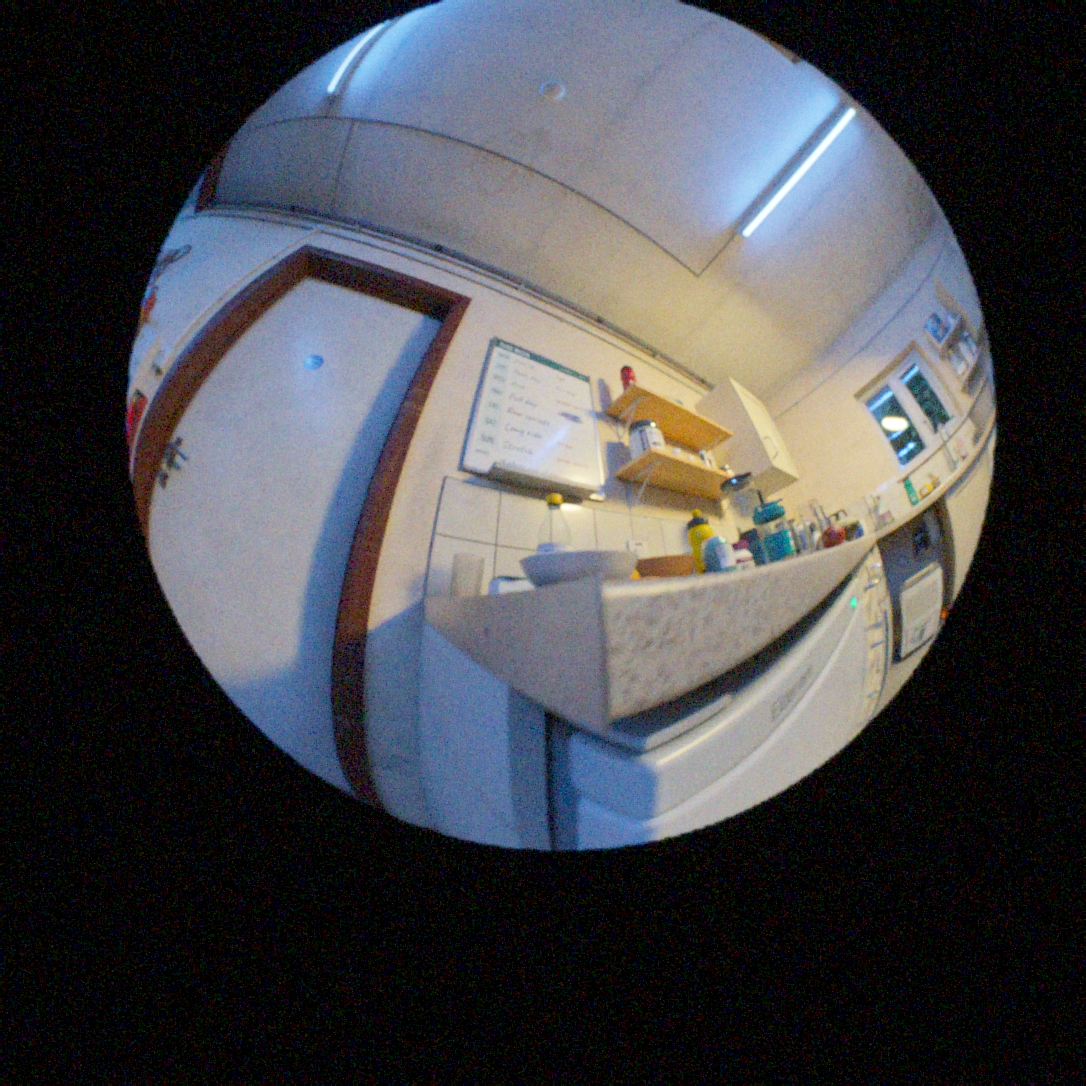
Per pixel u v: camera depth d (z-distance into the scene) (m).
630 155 0.963
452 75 0.578
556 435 0.941
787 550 0.481
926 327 0.809
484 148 0.920
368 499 0.526
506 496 0.721
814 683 0.087
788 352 1.881
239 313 0.526
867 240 0.978
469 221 1.218
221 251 0.502
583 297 1.614
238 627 0.226
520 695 0.083
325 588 0.435
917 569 0.639
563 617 0.069
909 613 0.403
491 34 0.400
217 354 0.462
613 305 1.656
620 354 1.592
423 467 0.655
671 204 1.147
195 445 0.343
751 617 0.080
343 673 0.284
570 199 1.156
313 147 0.654
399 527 0.541
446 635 0.198
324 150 0.701
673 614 0.066
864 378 1.444
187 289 0.342
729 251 1.316
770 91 0.478
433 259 1.229
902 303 1.073
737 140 0.798
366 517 0.500
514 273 1.479
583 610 0.063
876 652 0.211
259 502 0.432
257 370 0.574
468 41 0.417
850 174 0.672
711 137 0.821
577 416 1.051
